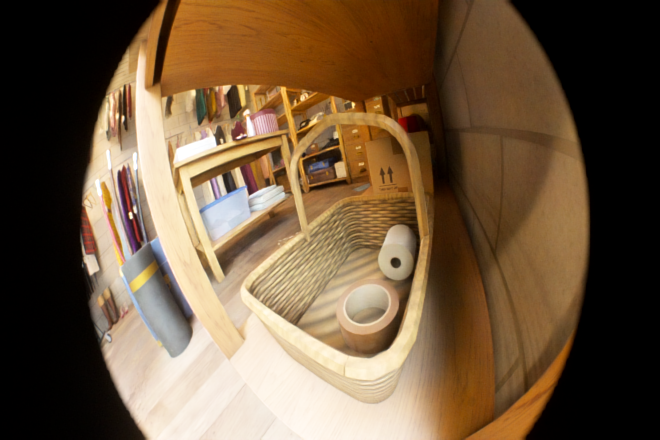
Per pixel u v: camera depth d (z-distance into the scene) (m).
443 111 0.779
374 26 0.253
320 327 0.302
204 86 0.241
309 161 3.208
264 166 3.328
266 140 1.420
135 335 0.534
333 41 0.298
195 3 0.055
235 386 0.382
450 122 0.639
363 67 0.482
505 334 0.156
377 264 0.417
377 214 0.435
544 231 0.083
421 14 0.190
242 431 0.253
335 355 0.113
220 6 0.088
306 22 0.208
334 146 2.485
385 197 0.405
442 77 0.556
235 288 0.919
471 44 0.166
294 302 0.321
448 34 0.265
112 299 0.690
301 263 0.345
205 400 0.313
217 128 2.241
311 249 0.370
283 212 2.228
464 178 0.534
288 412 0.177
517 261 0.153
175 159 0.767
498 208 0.236
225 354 0.263
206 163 0.942
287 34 0.227
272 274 0.288
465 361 0.160
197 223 0.890
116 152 0.783
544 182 0.077
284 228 1.628
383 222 0.432
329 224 0.425
